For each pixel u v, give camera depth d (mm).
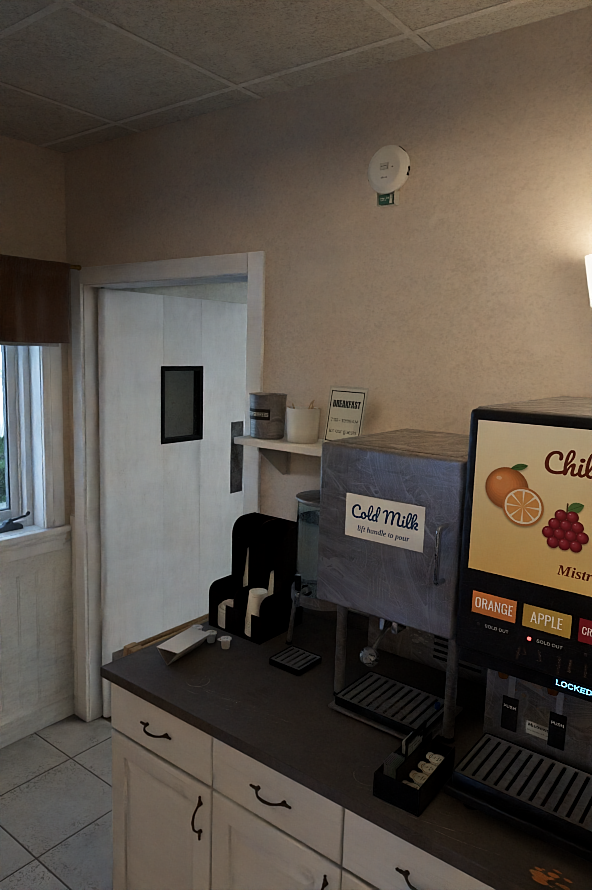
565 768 1280
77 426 2928
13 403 2914
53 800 2569
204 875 1639
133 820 1809
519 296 1686
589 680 1073
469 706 1637
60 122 2437
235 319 3519
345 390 1929
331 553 1551
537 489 1097
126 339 2975
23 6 1601
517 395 1712
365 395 1880
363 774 1362
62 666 3101
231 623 2008
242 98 2150
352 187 1961
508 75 1652
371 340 1969
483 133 1704
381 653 1912
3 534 2836
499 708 1377
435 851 1181
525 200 1654
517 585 1134
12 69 1974
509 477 1124
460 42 1720
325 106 1993
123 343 2964
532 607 1120
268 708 1601
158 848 1750
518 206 1666
